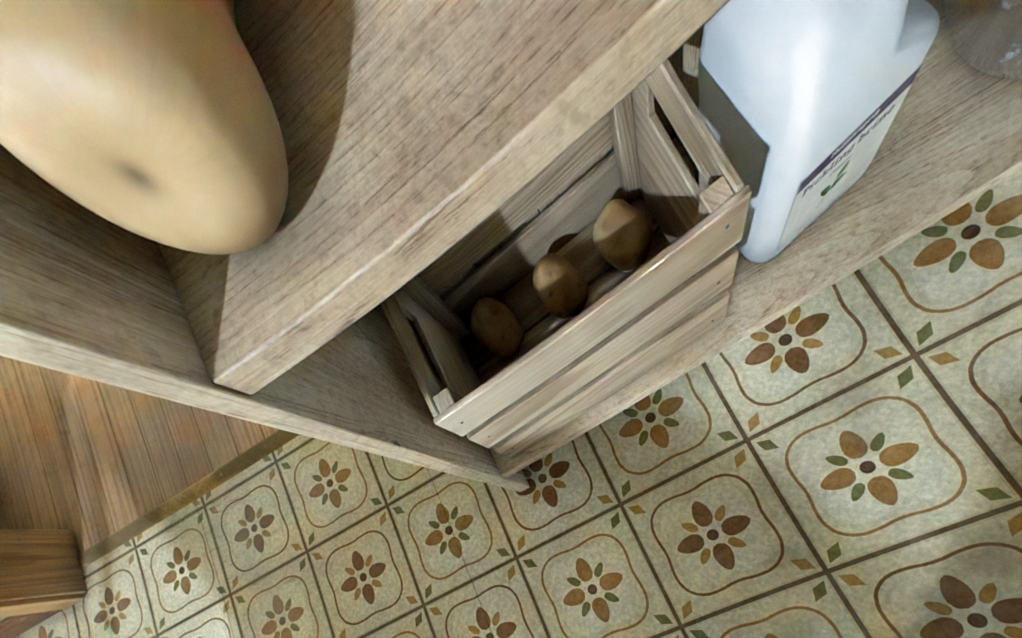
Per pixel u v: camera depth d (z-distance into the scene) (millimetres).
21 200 219
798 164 389
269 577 902
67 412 1127
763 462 612
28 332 193
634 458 673
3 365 1208
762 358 623
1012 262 548
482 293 606
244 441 950
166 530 1002
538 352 390
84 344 208
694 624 627
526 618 714
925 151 480
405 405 450
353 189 228
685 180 420
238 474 949
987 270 554
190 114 177
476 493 763
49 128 173
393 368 467
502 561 737
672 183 452
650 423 669
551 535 710
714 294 453
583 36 191
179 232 211
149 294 249
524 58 200
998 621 526
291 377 314
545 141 206
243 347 246
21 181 224
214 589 946
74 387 1125
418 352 458
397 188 219
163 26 170
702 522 633
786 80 344
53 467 1128
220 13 194
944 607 541
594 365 464
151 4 168
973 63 468
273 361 254
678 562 640
